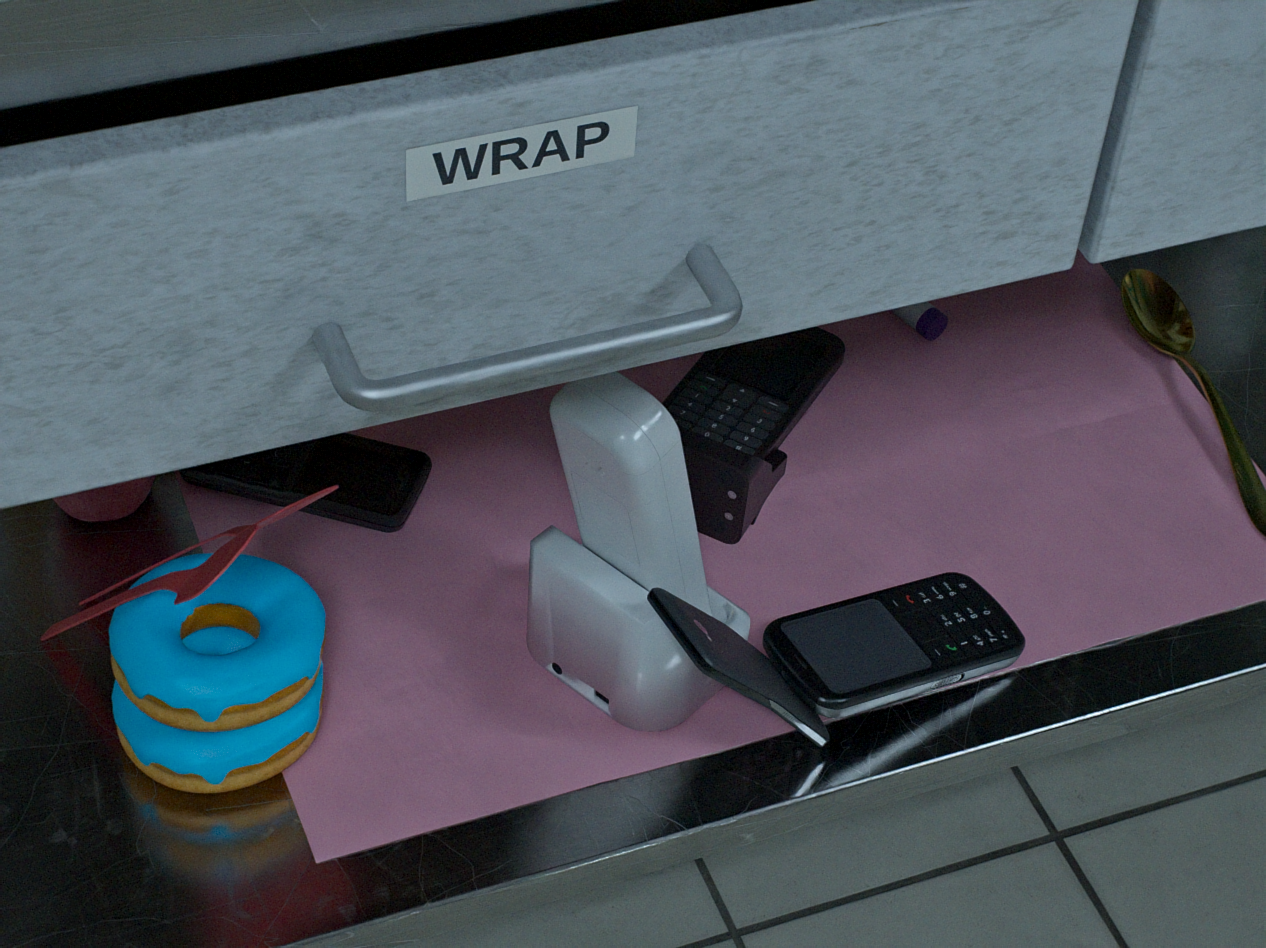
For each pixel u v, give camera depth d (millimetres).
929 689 1154
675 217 790
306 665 1081
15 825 1088
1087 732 1178
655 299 813
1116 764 1456
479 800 1112
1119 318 1375
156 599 1089
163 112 885
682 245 800
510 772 1124
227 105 890
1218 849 1416
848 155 800
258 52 716
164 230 715
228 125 707
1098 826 1422
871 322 1359
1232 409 1328
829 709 1118
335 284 755
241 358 762
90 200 698
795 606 1206
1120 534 1255
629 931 1352
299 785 1112
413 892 1076
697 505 1226
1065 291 1388
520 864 1090
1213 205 889
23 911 1056
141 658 1066
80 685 1146
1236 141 868
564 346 764
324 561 1209
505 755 1131
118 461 773
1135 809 1433
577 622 1123
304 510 1225
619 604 1097
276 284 746
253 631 1114
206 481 1230
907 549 1239
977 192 836
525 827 1104
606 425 1018
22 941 1046
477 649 1175
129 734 1092
